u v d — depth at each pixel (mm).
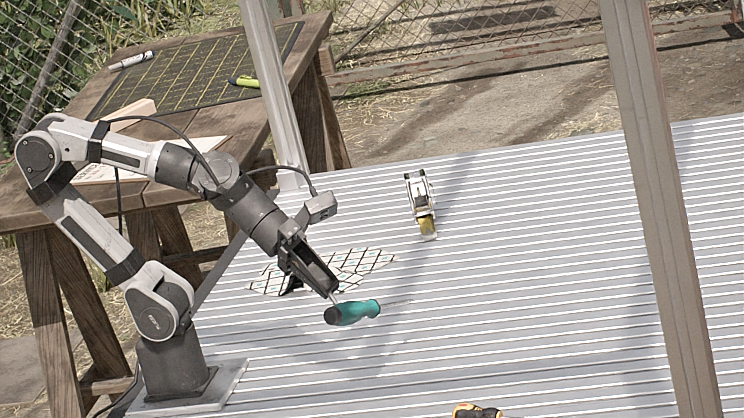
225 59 4584
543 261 2931
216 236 5903
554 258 2938
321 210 2605
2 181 4067
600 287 2790
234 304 3057
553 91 6488
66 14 7126
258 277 3144
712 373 1930
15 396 5063
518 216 3132
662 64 6492
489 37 6740
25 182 4021
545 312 2753
